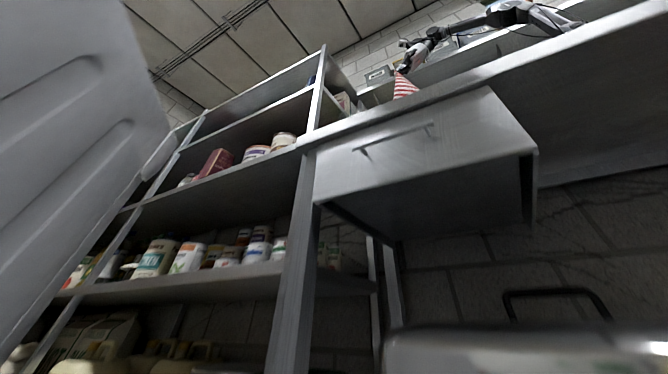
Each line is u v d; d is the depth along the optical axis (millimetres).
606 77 432
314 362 747
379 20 2105
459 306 659
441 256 758
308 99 1063
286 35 2220
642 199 612
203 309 1109
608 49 389
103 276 1134
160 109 515
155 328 1186
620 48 388
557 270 608
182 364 744
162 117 530
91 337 1058
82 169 356
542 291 403
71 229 359
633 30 364
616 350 246
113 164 414
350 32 2192
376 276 788
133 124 442
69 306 854
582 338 264
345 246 950
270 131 1239
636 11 366
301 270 399
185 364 742
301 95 1045
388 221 603
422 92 497
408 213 560
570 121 524
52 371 726
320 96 956
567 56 400
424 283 734
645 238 567
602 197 654
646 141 578
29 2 242
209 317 1065
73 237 366
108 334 1036
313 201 477
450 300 676
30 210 295
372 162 462
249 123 1192
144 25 2155
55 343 1168
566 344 265
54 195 321
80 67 315
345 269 890
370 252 844
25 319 319
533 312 581
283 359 325
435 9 1891
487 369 279
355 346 719
